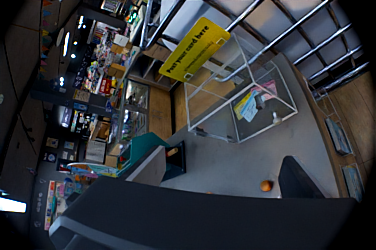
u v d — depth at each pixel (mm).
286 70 455
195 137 767
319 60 781
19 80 2975
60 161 925
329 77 951
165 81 3012
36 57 3613
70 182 3904
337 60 736
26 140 4378
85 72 9488
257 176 469
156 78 2809
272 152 448
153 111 2631
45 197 5943
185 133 840
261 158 473
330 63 802
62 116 7849
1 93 2297
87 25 9895
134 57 2359
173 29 698
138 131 2801
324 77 911
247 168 506
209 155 665
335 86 980
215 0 565
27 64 3171
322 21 574
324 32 622
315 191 63
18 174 3905
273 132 459
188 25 661
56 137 7284
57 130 7439
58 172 6713
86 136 7804
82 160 7572
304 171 81
